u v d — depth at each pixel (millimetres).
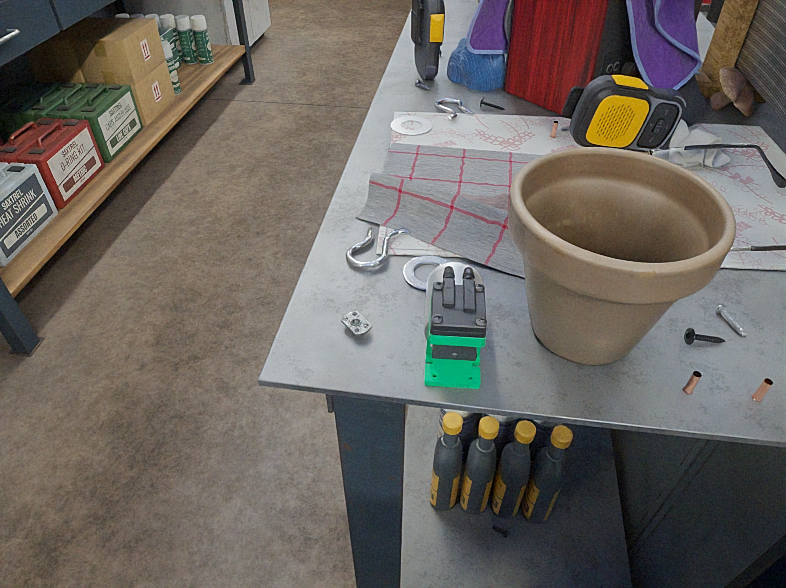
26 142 1638
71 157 1688
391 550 534
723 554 657
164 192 2071
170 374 1438
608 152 324
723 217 278
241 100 2664
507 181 478
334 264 401
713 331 353
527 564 896
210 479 1221
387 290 381
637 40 507
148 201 2027
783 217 443
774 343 345
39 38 1367
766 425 300
